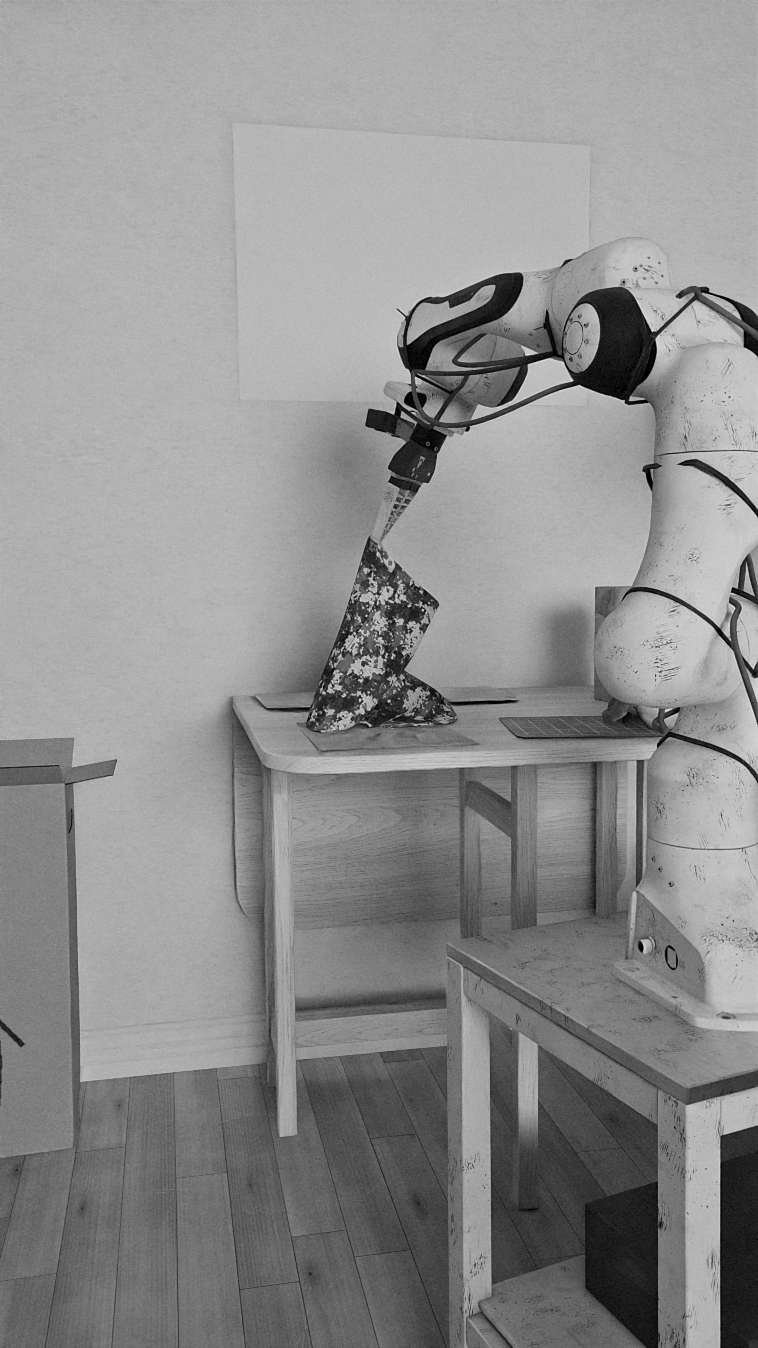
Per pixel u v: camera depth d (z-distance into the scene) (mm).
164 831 2150
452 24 2129
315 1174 1802
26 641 2072
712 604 1052
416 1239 1627
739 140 2256
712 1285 922
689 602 1050
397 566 1680
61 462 2057
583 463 2250
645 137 2219
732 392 1052
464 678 2240
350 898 2169
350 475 2162
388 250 2139
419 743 1487
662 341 1098
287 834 1879
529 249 2192
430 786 2181
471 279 2174
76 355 2047
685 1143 902
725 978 1025
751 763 1095
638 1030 1005
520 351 1501
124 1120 1989
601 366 1110
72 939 1908
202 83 2051
